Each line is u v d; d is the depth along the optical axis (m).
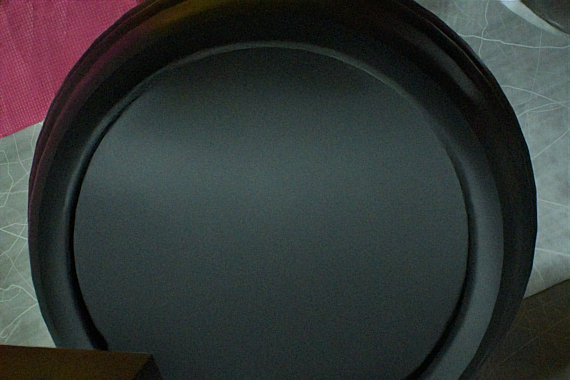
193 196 0.124
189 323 0.127
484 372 0.223
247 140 0.123
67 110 0.123
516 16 0.220
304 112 0.122
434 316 0.125
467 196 0.121
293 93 0.122
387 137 0.122
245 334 0.127
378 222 0.124
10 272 0.240
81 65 0.130
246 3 0.120
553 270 0.230
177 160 0.124
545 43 0.221
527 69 0.222
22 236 0.238
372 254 0.124
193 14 0.120
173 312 0.126
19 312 0.241
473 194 0.121
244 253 0.125
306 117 0.122
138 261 0.126
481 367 0.134
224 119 0.123
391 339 0.126
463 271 0.124
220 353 0.127
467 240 0.124
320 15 0.119
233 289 0.126
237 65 0.122
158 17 0.125
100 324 0.127
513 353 0.223
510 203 0.122
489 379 0.221
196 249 0.125
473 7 0.221
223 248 0.125
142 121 0.123
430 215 0.123
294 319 0.126
